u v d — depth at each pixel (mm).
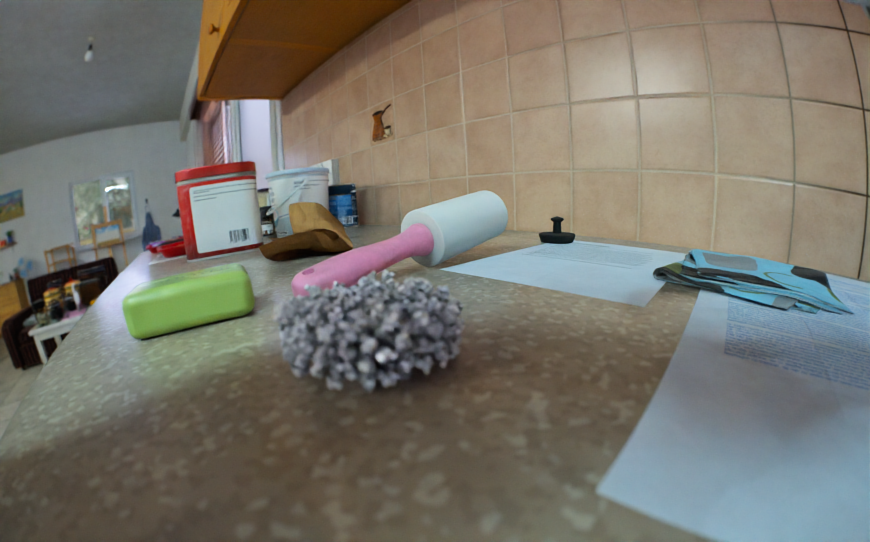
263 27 590
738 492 51
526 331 154
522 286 228
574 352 130
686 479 60
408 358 107
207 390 112
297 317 115
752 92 246
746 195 296
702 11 246
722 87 273
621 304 181
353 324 102
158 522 53
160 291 162
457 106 584
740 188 299
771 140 250
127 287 331
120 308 236
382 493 70
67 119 2560
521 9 426
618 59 357
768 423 68
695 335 132
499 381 115
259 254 483
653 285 213
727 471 58
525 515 61
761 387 85
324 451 84
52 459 61
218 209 484
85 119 2848
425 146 672
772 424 67
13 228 2707
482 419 95
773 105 232
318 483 72
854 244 196
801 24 155
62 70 1562
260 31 606
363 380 104
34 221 2985
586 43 379
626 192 415
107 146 3636
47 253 3254
